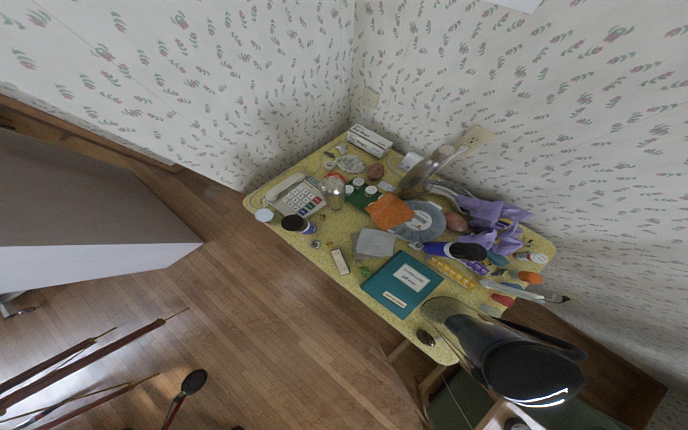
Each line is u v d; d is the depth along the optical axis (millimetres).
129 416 1006
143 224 1016
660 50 209
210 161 452
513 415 492
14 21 173
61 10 183
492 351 278
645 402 955
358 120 679
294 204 561
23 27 178
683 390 870
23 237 576
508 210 518
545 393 249
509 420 484
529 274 477
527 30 257
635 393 997
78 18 192
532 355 264
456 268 537
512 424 476
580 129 310
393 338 1103
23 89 205
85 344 967
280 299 1180
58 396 1039
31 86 207
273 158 606
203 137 389
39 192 755
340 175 619
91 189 982
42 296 1206
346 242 566
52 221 684
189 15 239
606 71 244
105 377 1063
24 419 1009
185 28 246
